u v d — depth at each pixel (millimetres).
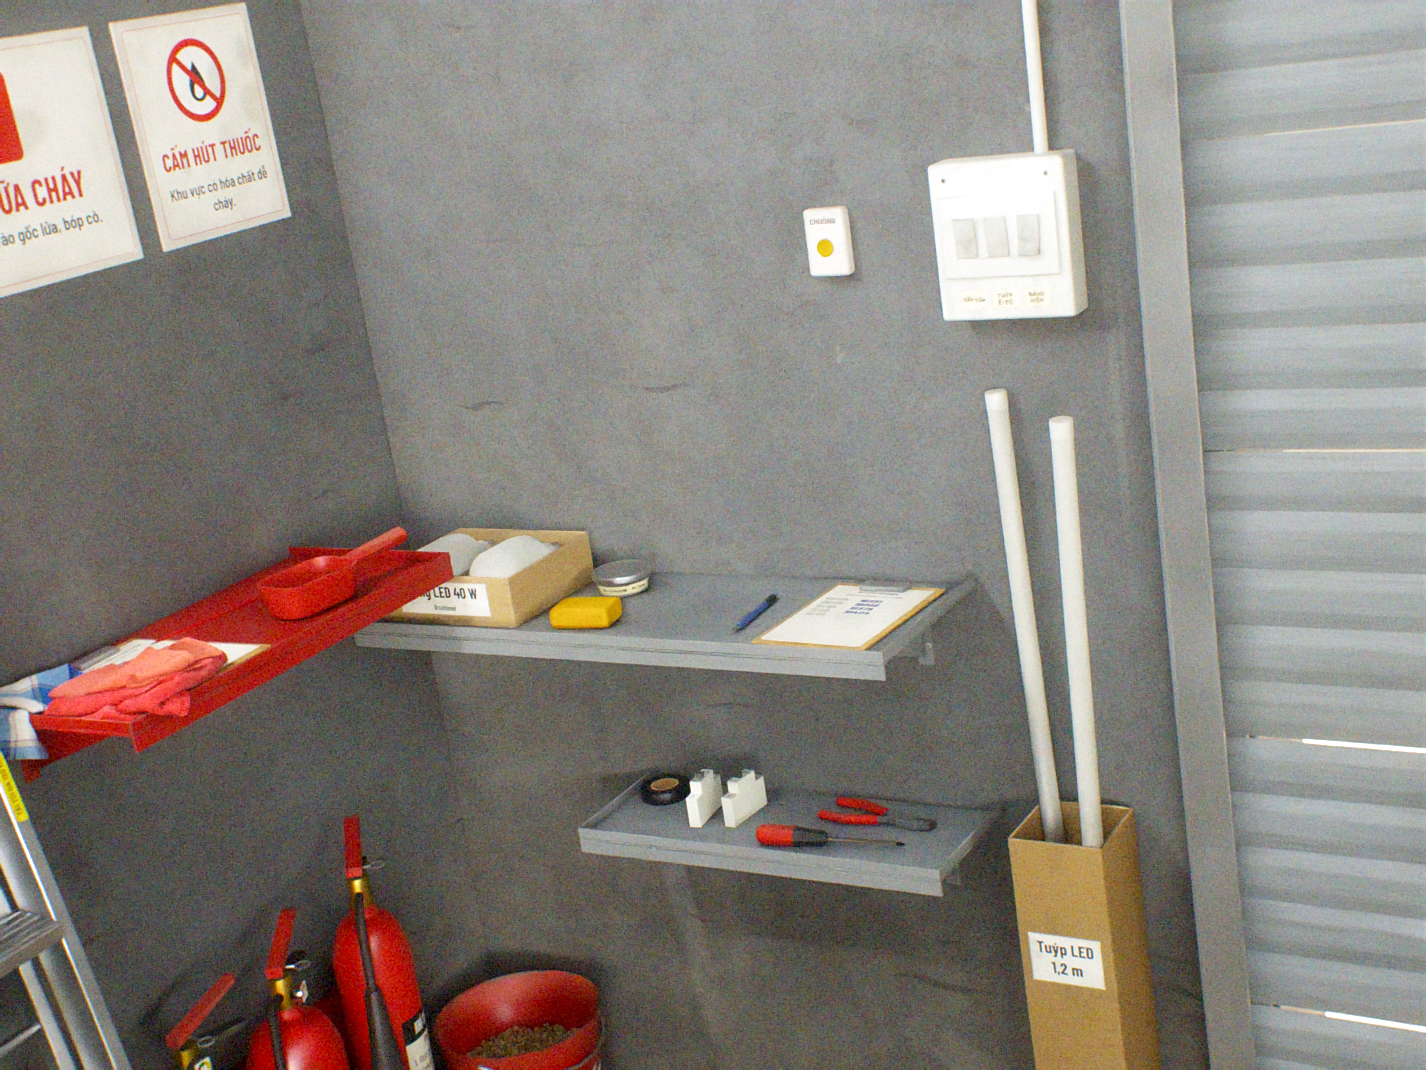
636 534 3155
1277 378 2545
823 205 2822
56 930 2530
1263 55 2445
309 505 3187
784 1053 3340
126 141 2868
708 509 3074
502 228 3095
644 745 3280
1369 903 2689
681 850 3020
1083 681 2686
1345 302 2476
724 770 3217
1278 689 2667
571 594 3106
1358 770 2635
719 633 2846
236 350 3049
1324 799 2676
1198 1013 2941
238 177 3039
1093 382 2712
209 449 3008
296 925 3194
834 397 2908
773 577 3046
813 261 2831
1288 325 2522
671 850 3030
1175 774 2837
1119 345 2679
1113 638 2816
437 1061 3497
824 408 2922
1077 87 2600
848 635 2748
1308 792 2681
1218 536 2634
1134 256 2632
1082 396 2726
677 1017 3430
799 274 2873
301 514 3173
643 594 3057
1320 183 2448
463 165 3093
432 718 3454
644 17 2865
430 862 3462
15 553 2726
